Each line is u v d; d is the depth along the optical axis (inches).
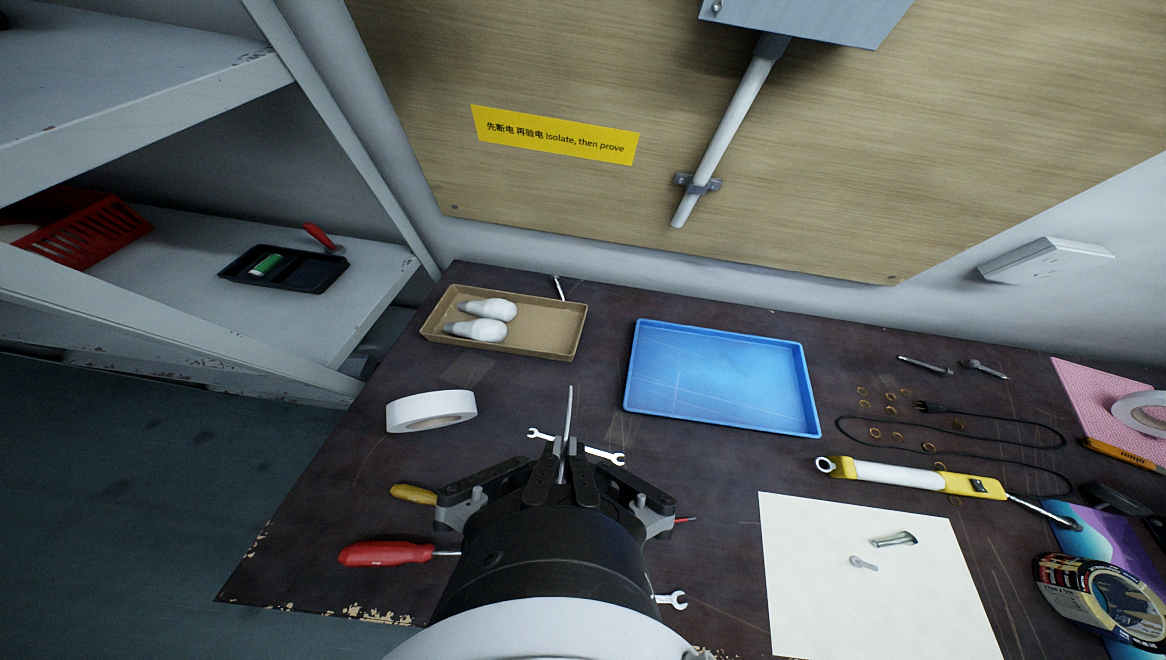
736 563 16.84
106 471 40.78
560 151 16.38
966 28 10.31
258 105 16.91
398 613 14.32
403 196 21.92
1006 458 22.14
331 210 24.40
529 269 28.53
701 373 23.24
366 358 32.58
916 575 17.42
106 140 9.22
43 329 18.88
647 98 13.51
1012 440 23.03
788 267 22.59
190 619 34.16
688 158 15.82
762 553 17.23
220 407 46.66
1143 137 12.46
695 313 26.77
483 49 12.63
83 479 40.06
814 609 16.06
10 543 36.01
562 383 21.72
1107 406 25.71
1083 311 23.81
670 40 11.59
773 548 17.41
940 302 25.09
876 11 8.99
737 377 23.39
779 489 19.26
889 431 22.36
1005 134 13.00
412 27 12.26
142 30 12.43
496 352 22.54
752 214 18.58
